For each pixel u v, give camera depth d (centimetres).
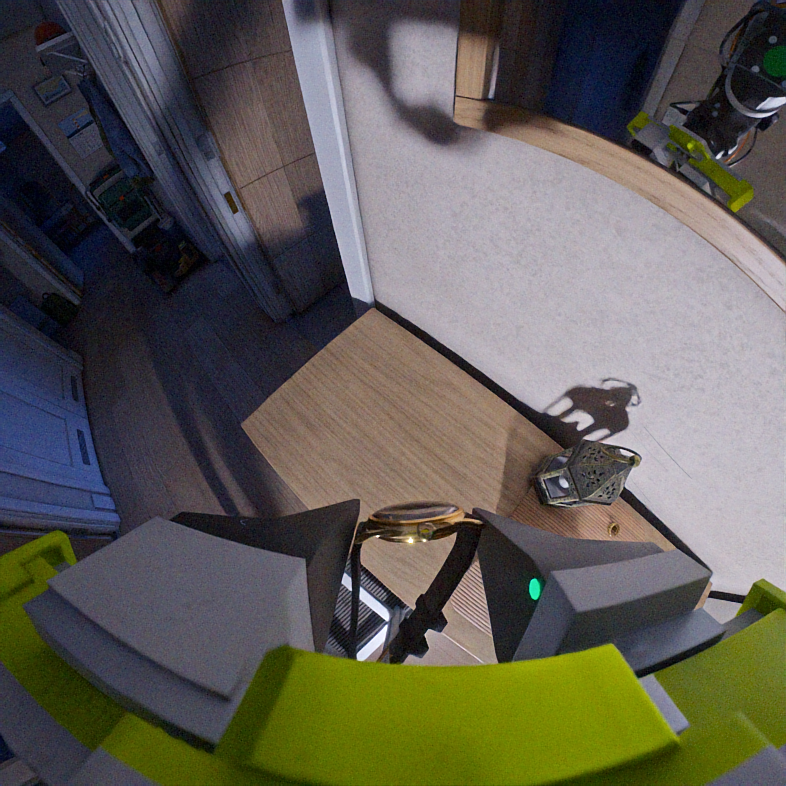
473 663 78.0
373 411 39.8
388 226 31.8
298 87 62.4
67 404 115.2
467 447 36.9
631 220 13.0
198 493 111.1
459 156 18.4
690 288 12.5
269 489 111.9
